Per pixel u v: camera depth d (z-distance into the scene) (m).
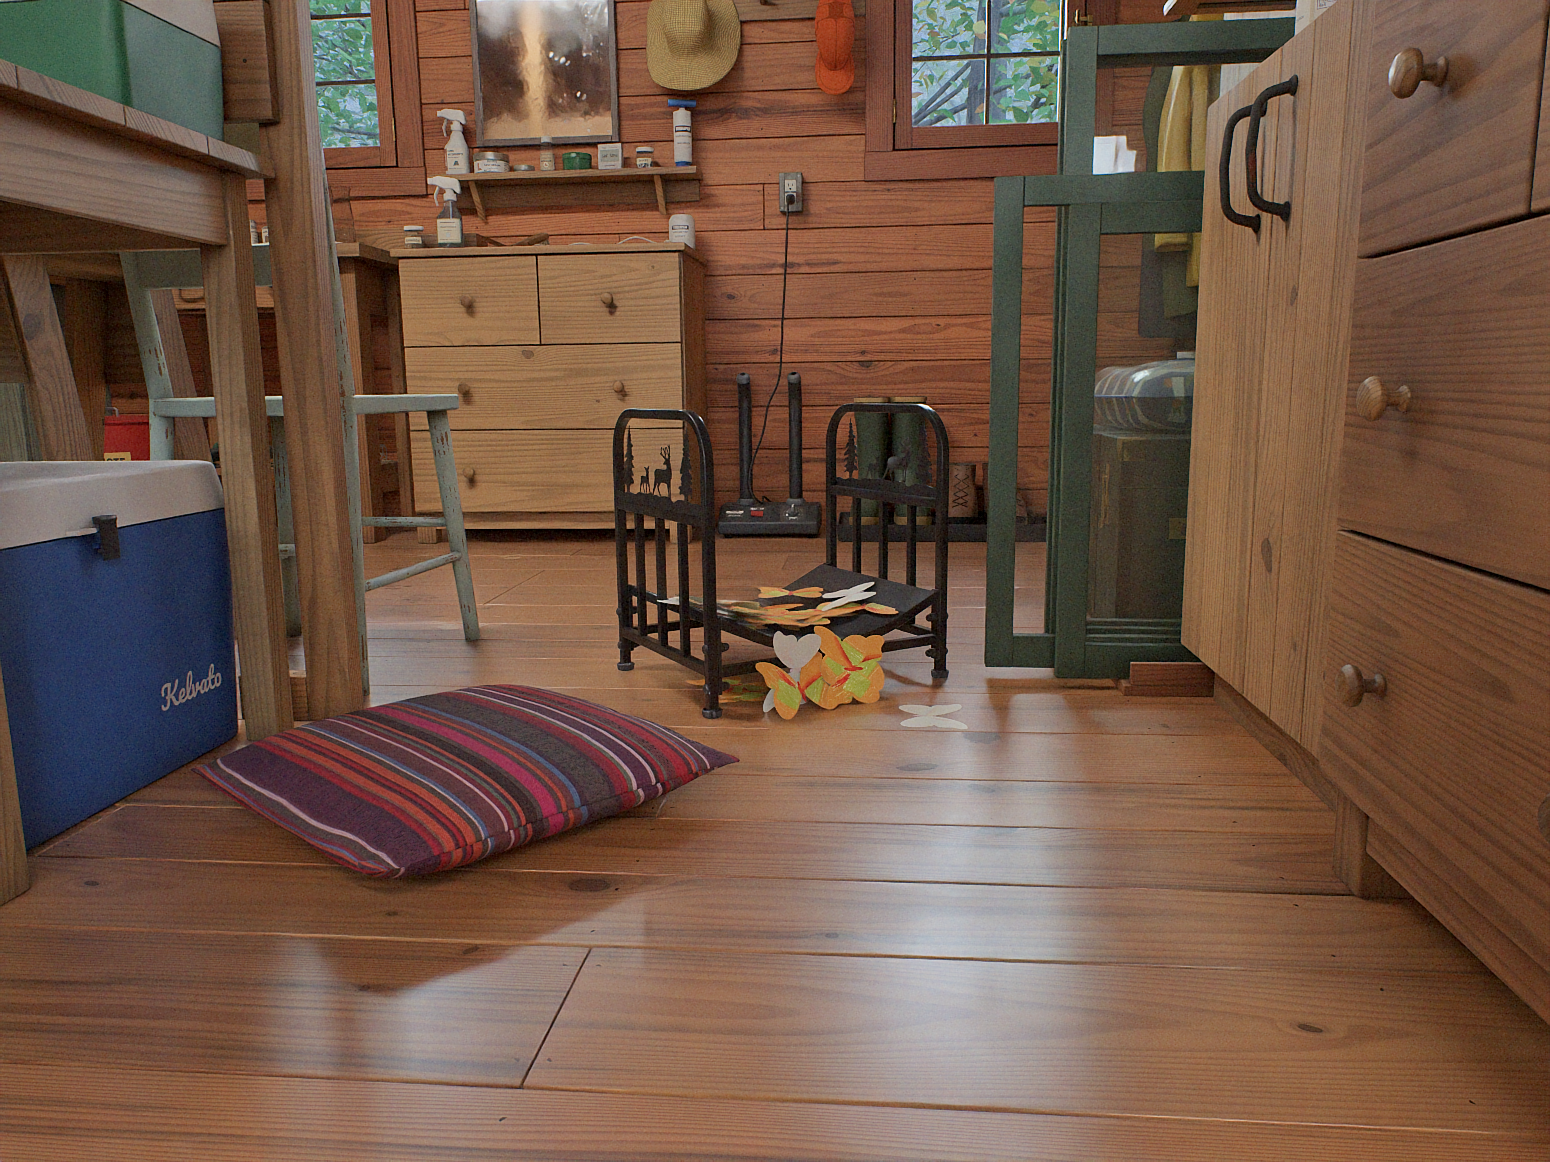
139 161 1.207
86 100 1.082
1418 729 0.838
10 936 0.959
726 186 3.509
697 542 3.331
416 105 3.540
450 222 3.204
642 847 1.126
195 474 1.402
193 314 3.512
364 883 1.052
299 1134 0.697
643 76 3.476
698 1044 0.787
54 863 1.106
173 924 0.975
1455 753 0.785
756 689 1.694
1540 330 0.686
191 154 1.275
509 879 1.056
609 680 1.770
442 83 3.538
